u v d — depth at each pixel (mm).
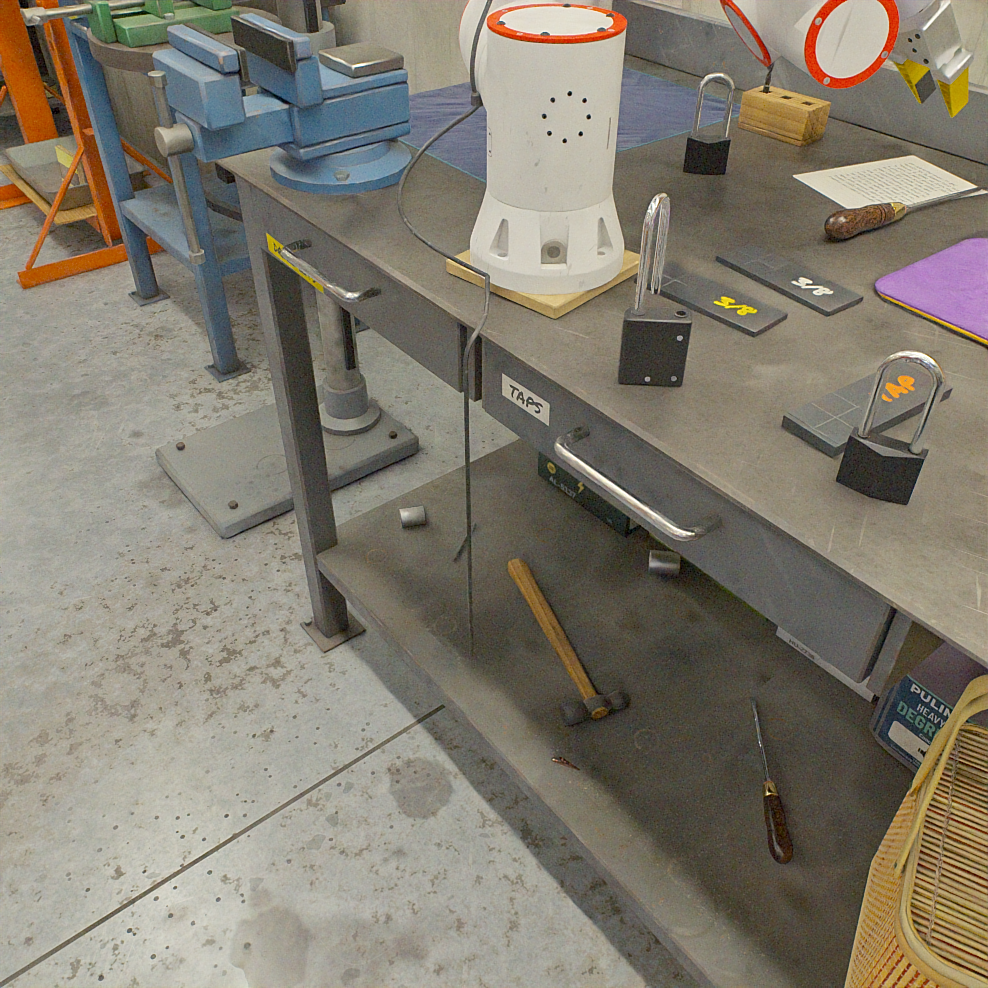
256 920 1330
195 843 1420
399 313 996
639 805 1227
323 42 1647
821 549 616
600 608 1497
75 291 2771
